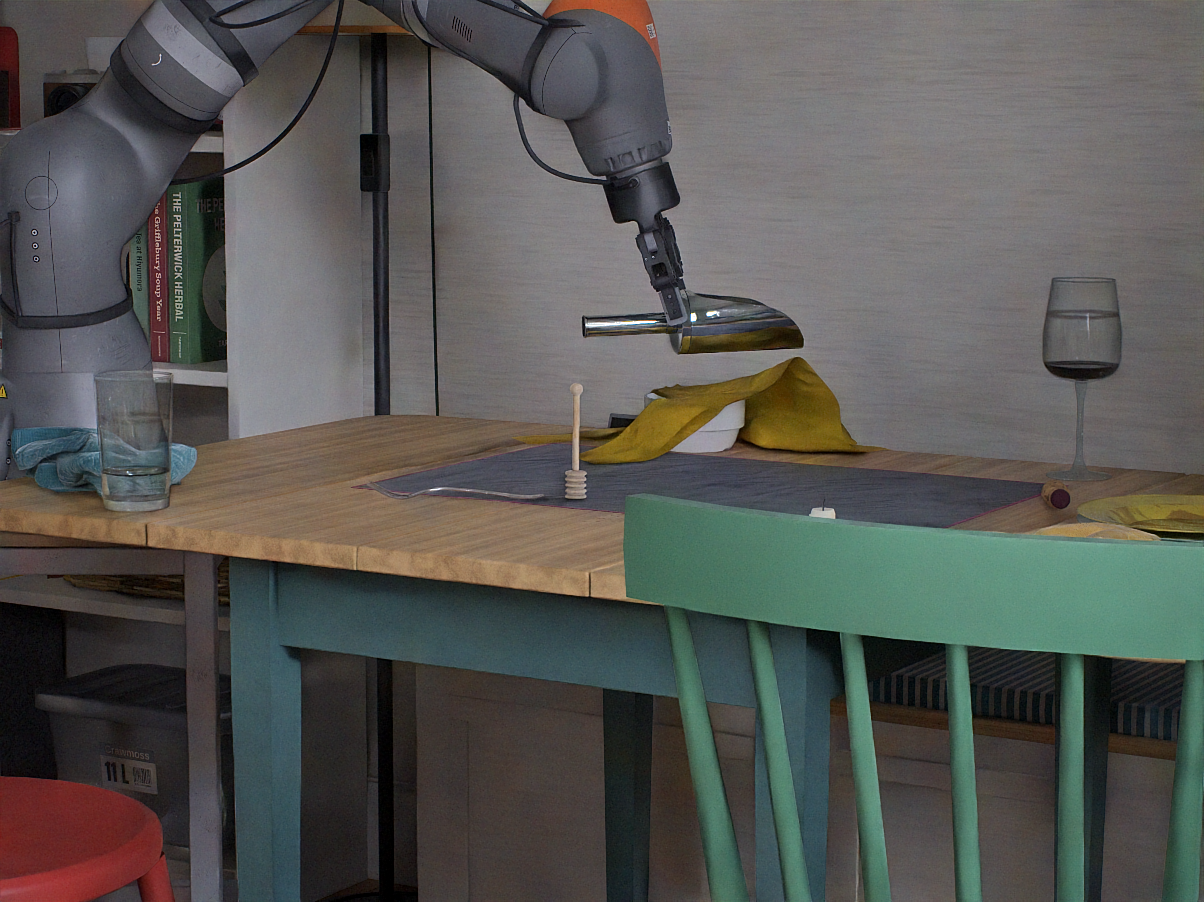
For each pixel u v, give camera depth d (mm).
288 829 2536
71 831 2568
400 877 3944
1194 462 3275
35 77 4112
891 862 3128
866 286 3468
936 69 3385
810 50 3470
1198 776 1741
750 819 3217
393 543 2381
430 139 3739
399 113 3801
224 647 4053
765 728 1859
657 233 2886
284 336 3710
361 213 3854
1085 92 3290
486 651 2383
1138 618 1706
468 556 2317
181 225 3722
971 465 2862
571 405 3713
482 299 3767
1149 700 2965
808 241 3502
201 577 2977
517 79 2875
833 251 3486
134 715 3821
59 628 4189
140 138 3142
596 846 3332
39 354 3097
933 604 1750
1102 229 3300
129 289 3144
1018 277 3362
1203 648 1702
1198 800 1748
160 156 3148
